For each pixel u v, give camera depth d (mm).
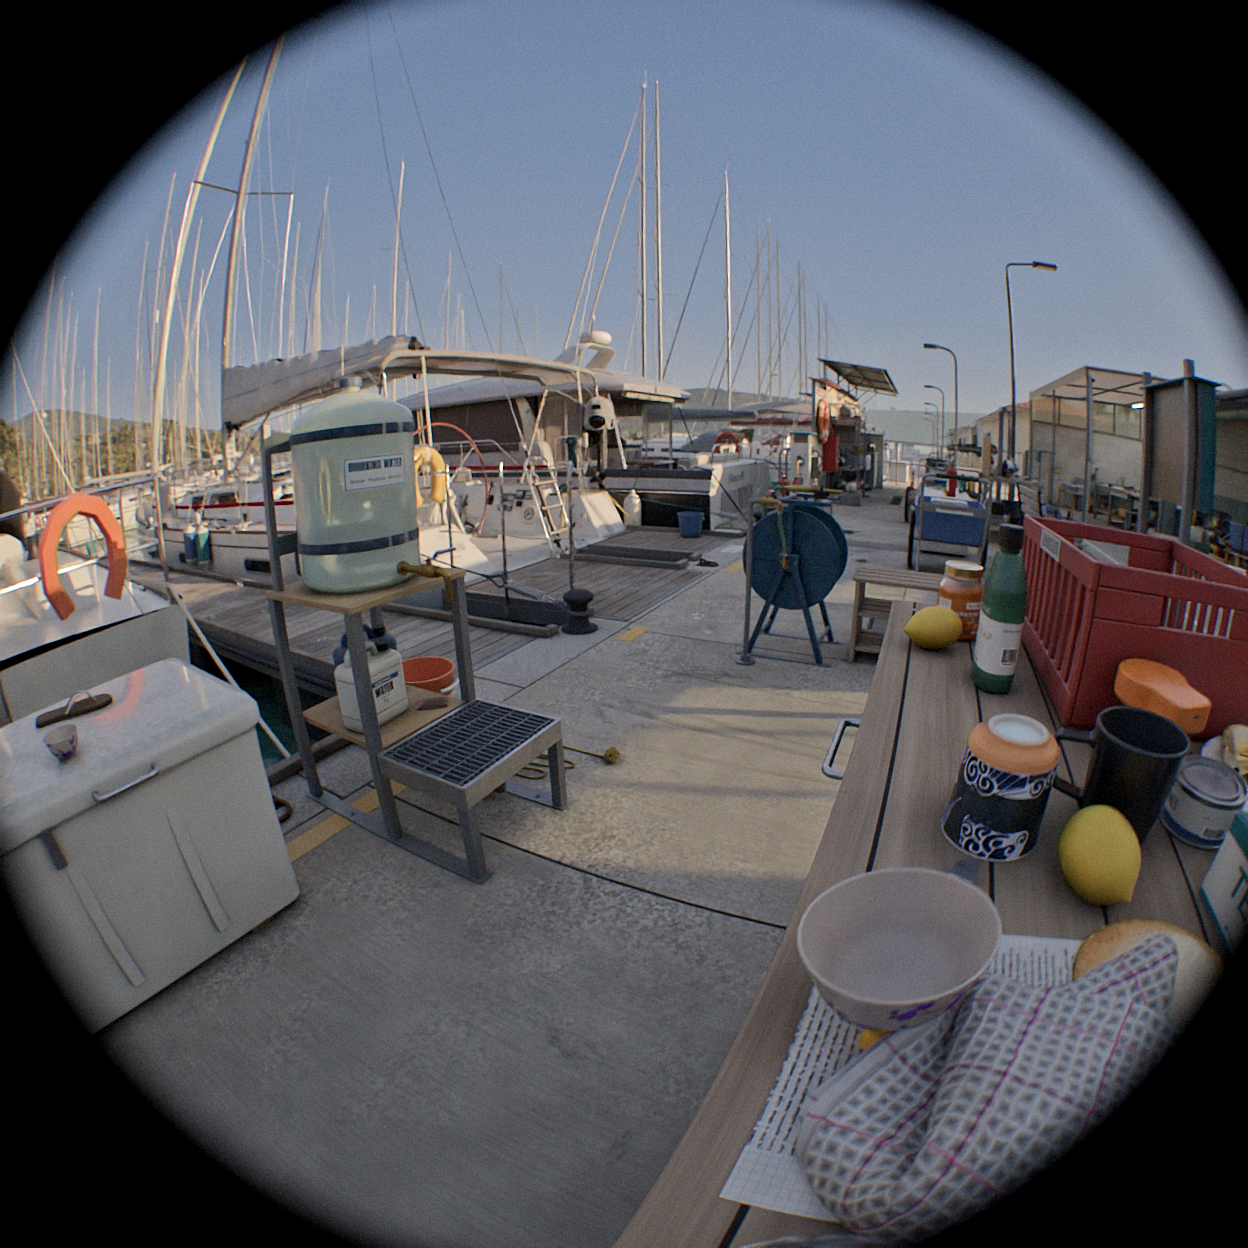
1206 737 441
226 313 7555
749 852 1641
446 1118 805
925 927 266
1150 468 2369
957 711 589
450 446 9745
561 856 1638
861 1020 211
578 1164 733
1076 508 12384
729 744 2260
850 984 253
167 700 1120
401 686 1803
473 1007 1096
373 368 4845
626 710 2556
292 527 5337
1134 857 269
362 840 1646
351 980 1118
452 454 9790
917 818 419
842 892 279
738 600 4159
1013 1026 190
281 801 1761
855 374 10941
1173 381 1847
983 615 632
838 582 4648
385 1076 878
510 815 1826
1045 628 652
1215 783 317
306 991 1055
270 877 1236
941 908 262
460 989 1143
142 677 1240
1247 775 337
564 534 6782
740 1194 160
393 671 1764
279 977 1076
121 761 862
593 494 7019
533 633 3472
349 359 6314
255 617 3911
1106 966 213
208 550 5669
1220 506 6313
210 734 1062
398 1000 1086
